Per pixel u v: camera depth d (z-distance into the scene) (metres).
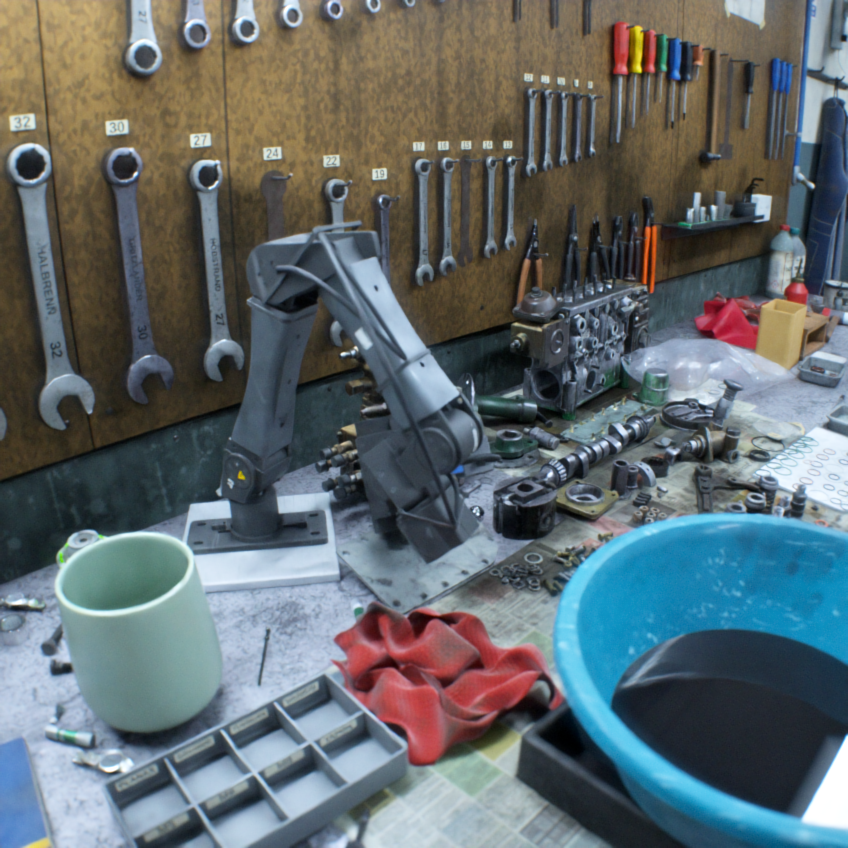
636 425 1.215
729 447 1.156
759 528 0.646
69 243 0.776
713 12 1.656
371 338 0.584
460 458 0.711
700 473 1.099
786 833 0.337
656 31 1.493
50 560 0.883
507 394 1.458
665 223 1.743
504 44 1.175
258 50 0.868
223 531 0.937
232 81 0.858
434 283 1.228
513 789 0.582
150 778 0.565
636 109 1.517
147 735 0.630
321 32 0.924
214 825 0.536
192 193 0.871
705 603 0.653
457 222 1.225
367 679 0.693
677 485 1.094
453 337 1.302
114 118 0.767
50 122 0.714
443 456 0.711
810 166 2.557
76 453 0.857
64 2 0.678
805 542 0.631
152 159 0.818
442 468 0.716
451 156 1.169
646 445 1.230
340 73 0.968
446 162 1.150
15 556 0.845
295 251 0.704
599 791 0.518
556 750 0.556
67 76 0.710
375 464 0.766
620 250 1.594
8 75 0.664
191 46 0.787
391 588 0.843
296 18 0.877
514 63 1.207
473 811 0.562
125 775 0.546
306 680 0.663
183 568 0.673
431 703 0.659
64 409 0.830
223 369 0.983
